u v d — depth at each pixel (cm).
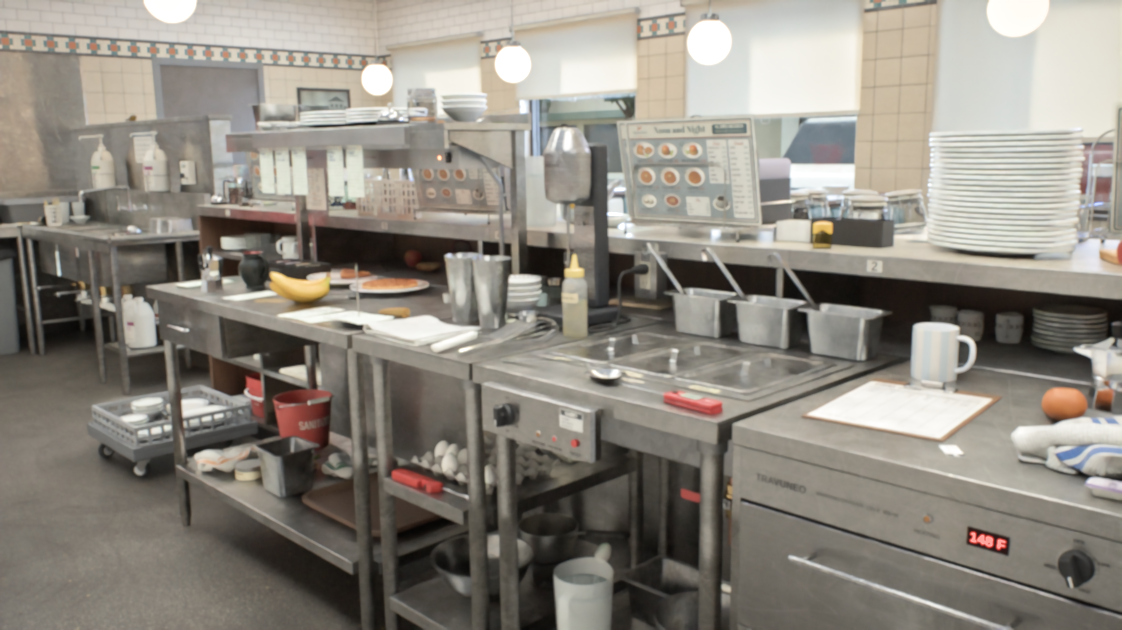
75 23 703.7
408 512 284.0
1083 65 463.2
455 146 260.1
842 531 141.8
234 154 802.9
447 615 231.4
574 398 178.4
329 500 294.8
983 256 197.9
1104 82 457.7
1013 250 190.3
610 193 298.6
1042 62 476.3
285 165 310.3
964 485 127.1
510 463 202.1
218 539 328.7
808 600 147.5
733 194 233.9
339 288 313.0
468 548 252.4
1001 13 420.0
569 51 709.7
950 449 138.6
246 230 461.5
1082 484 124.1
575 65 707.2
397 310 253.4
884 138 543.8
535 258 314.9
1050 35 472.0
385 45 880.2
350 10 862.5
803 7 566.8
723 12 607.7
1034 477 126.9
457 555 250.4
